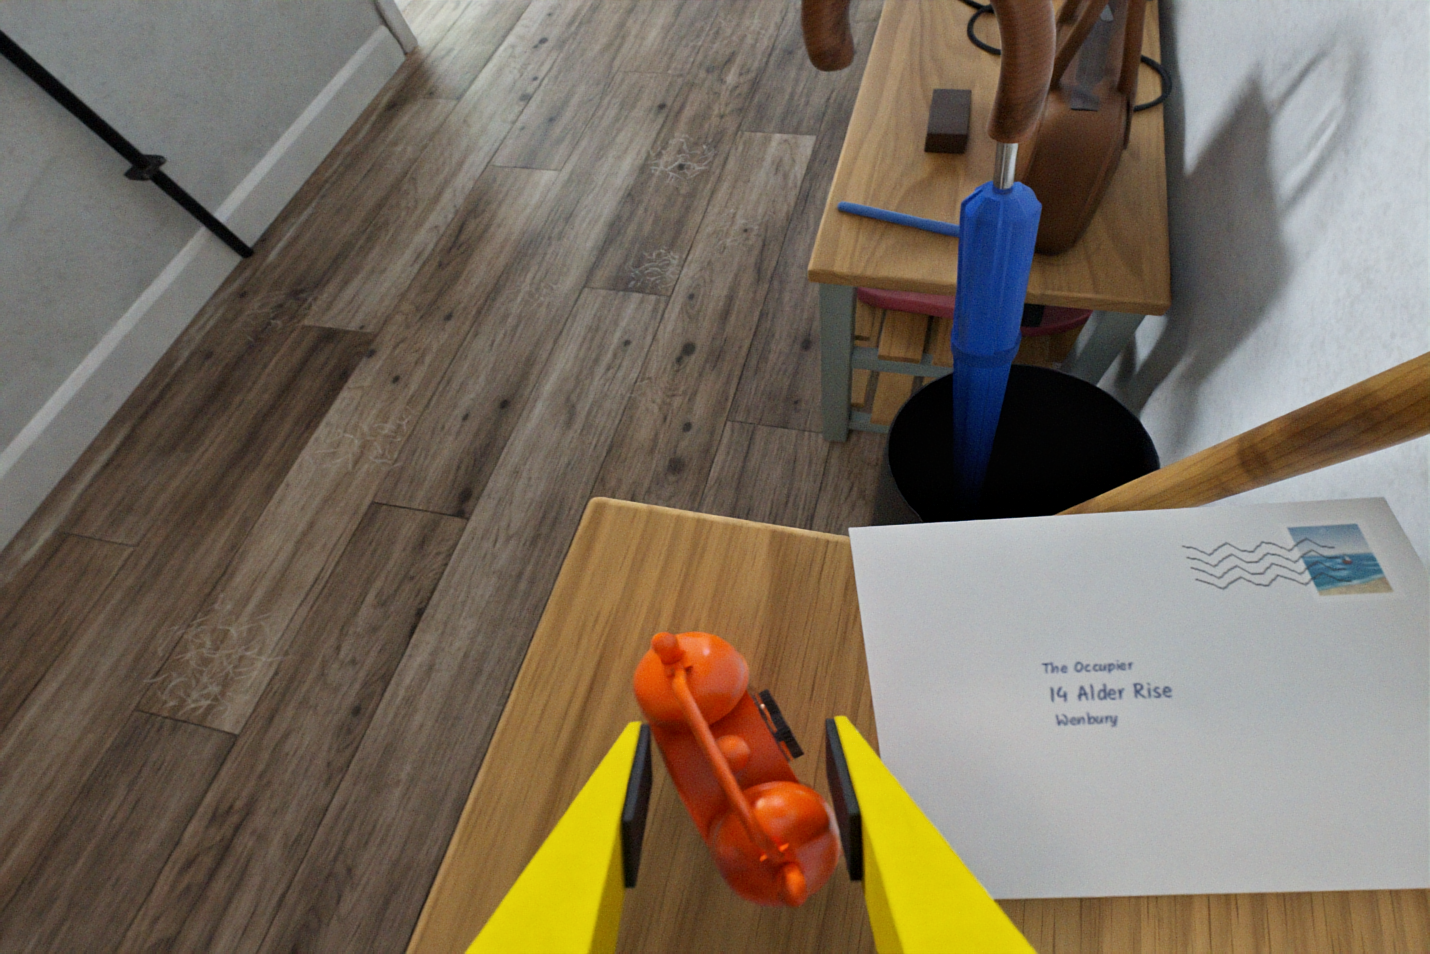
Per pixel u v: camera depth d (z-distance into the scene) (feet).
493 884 0.672
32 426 3.920
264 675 3.374
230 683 3.369
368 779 3.093
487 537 3.638
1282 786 0.651
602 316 4.336
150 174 4.168
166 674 3.421
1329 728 0.671
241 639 3.477
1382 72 1.453
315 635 3.453
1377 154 1.420
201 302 4.689
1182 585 0.751
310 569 3.638
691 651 0.543
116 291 4.230
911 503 3.197
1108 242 2.336
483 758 3.100
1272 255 1.773
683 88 5.454
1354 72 1.556
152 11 4.142
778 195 4.745
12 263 3.723
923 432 2.451
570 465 3.813
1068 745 0.684
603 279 4.495
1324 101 1.659
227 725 3.269
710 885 0.656
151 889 2.956
